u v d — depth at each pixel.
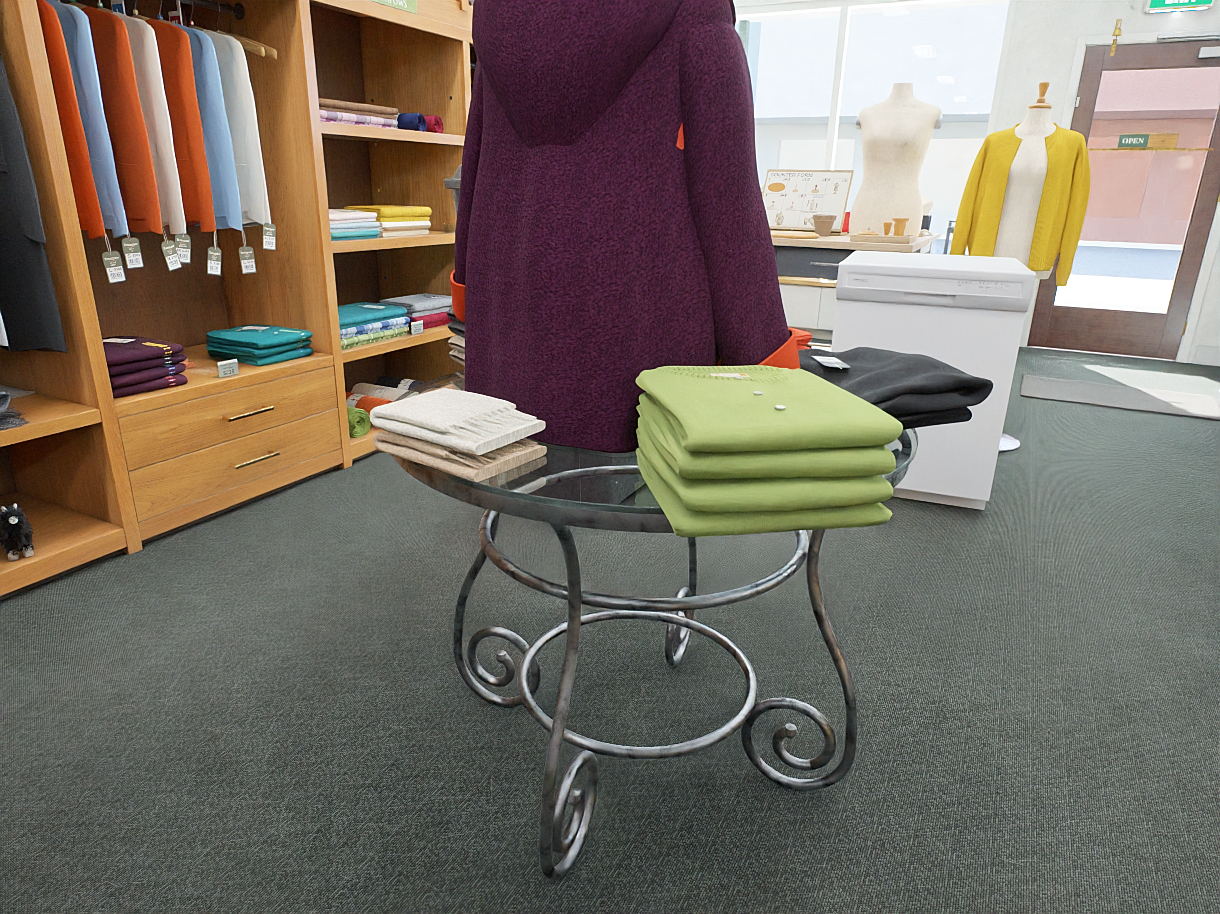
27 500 2.551
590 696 1.779
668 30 1.006
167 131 2.338
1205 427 3.968
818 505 0.864
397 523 2.654
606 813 1.449
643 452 1.015
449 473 1.051
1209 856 1.383
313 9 3.332
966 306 2.611
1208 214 5.230
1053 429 3.878
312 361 2.905
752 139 1.078
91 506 2.422
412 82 3.519
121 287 2.812
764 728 1.686
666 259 1.093
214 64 2.429
